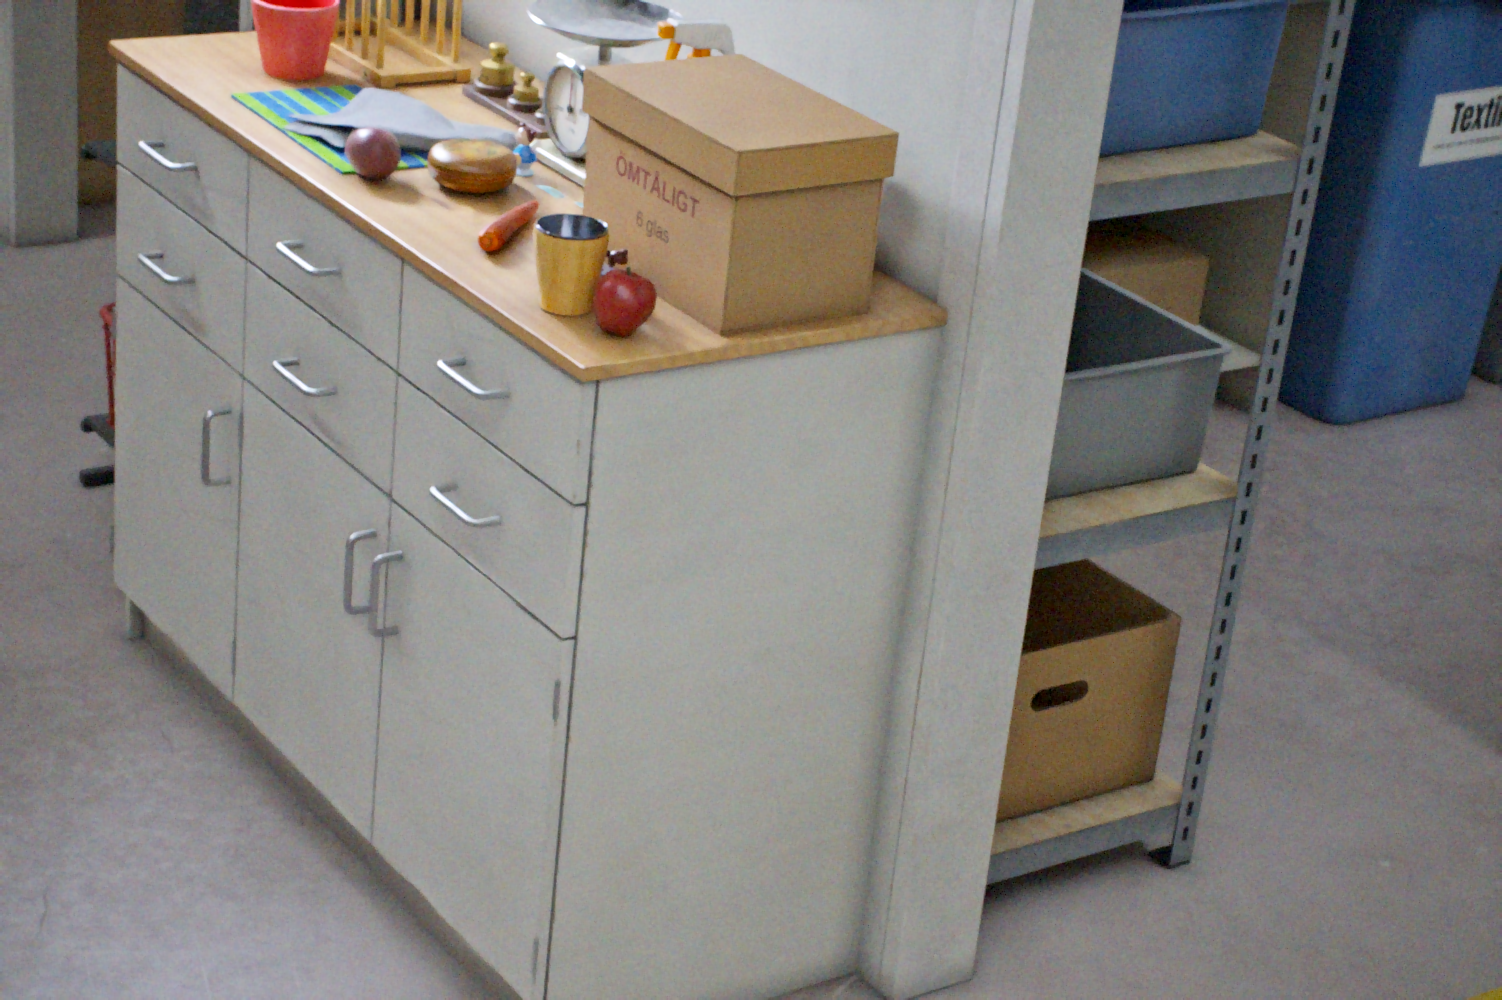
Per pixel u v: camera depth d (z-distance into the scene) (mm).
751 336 3047
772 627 3227
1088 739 3730
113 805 3721
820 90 3331
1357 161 5158
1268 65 3461
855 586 3275
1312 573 4739
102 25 5642
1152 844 3889
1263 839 3932
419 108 3550
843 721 3351
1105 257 5191
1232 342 5351
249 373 3607
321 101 3627
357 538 3371
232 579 3750
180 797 3754
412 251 3186
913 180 3213
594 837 3198
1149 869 3829
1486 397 5554
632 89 3108
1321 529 4905
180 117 3653
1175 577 4671
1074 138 3090
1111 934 3674
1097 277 3800
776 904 3408
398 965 3454
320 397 3451
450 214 3304
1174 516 3567
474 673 3237
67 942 3436
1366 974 3654
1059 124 3069
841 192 3058
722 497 3108
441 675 3304
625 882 3252
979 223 3110
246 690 3768
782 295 3067
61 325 5173
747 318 3052
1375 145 5117
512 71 3703
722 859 3326
